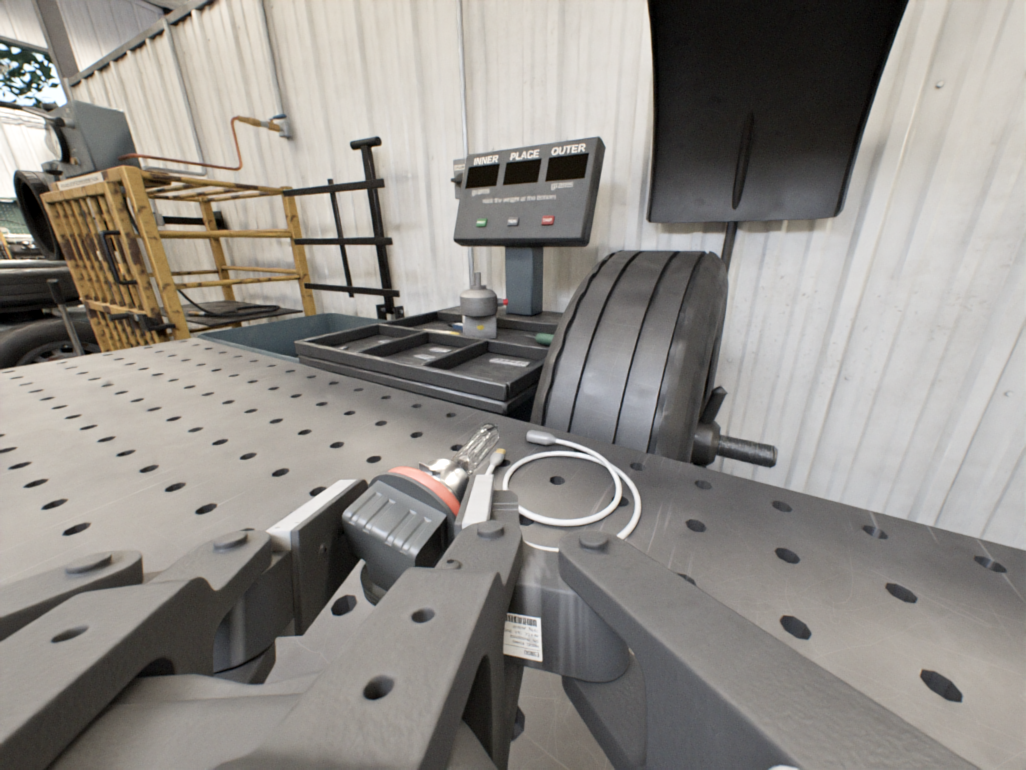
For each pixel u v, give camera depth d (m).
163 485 0.294
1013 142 0.717
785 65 0.759
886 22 0.664
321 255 1.822
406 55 1.298
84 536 0.243
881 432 0.948
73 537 0.243
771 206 0.880
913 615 0.191
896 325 0.871
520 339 0.920
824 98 0.767
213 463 0.323
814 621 0.187
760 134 0.845
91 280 1.610
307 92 1.564
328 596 0.088
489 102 1.201
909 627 0.185
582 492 0.284
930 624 0.186
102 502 0.275
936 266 0.818
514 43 1.113
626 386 0.428
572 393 0.446
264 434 0.371
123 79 2.270
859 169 0.833
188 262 2.500
